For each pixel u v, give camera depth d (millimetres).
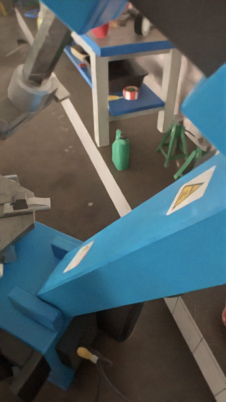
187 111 301
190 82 1944
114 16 356
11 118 451
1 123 431
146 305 1478
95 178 2156
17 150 2404
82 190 2068
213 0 244
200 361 1244
